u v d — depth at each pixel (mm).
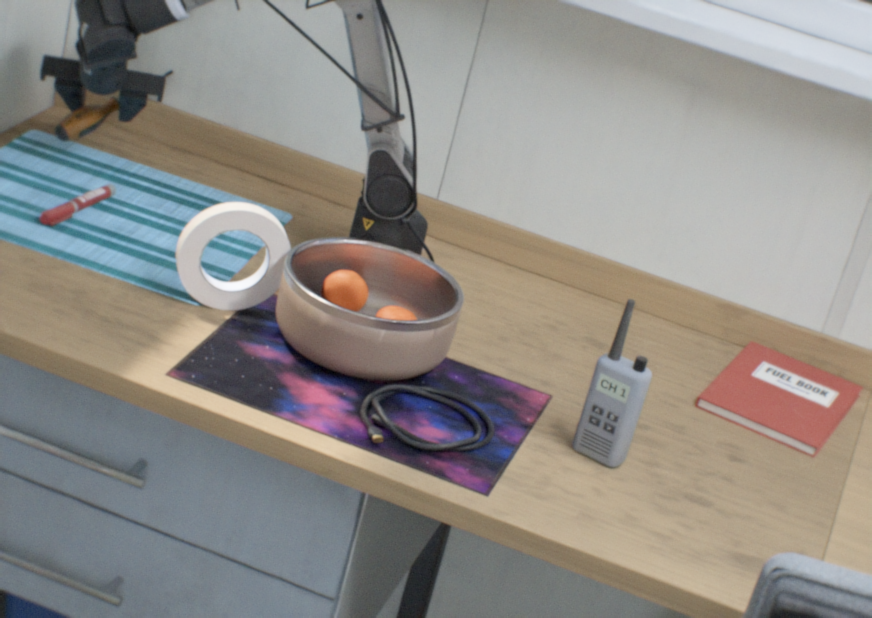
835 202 2372
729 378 2335
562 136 2449
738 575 1958
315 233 2465
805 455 2231
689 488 2096
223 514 2075
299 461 1996
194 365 2080
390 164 2290
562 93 2429
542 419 2159
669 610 2640
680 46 2363
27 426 2113
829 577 1678
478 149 2490
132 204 2408
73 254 2247
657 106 2398
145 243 2318
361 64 2258
